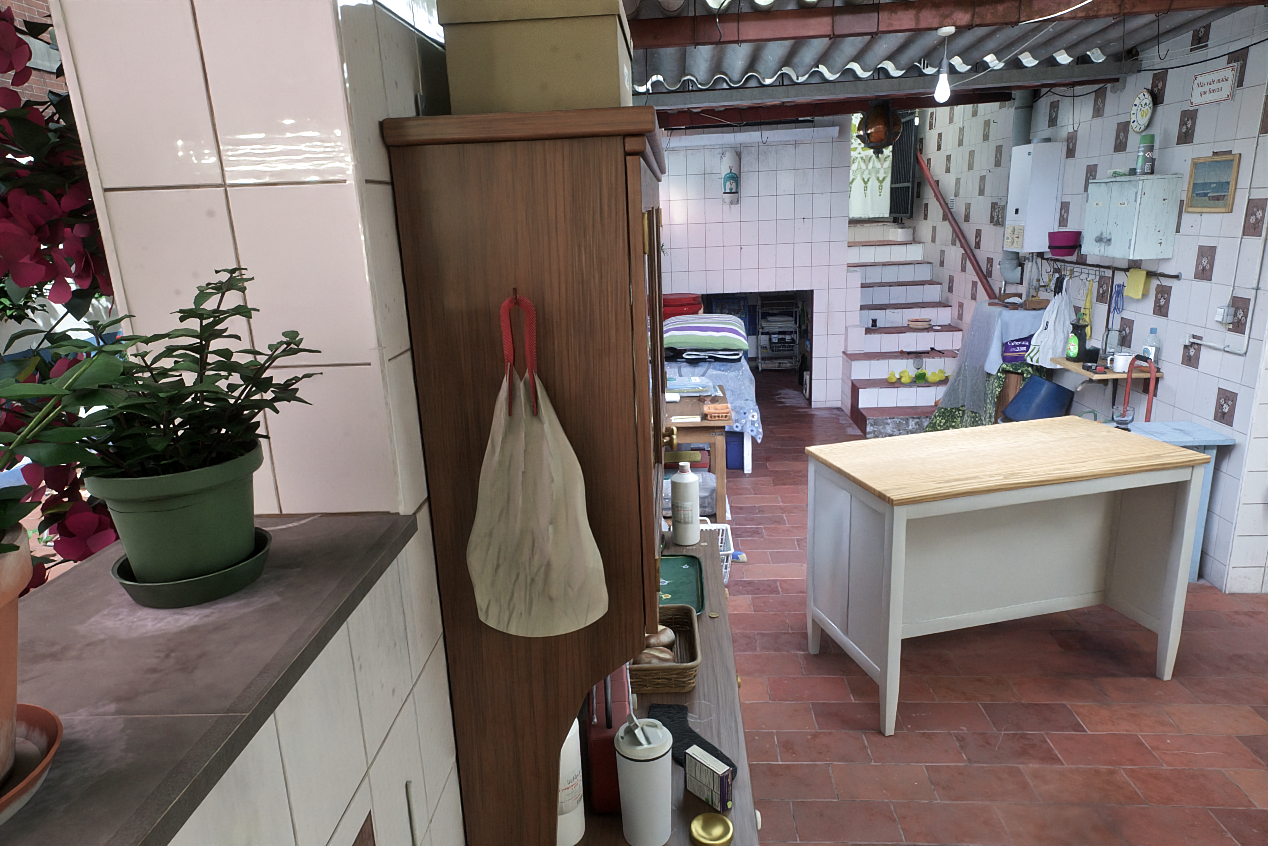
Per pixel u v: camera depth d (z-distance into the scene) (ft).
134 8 2.818
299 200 2.956
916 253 26.697
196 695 2.071
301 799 2.375
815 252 23.238
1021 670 10.677
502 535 3.494
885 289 25.069
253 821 2.117
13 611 1.691
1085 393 16.420
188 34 2.830
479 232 3.270
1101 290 15.725
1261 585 12.419
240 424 2.588
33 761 1.820
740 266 23.456
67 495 3.885
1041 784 8.651
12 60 3.274
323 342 3.090
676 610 6.176
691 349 18.725
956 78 14.500
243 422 2.594
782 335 30.451
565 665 3.771
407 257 3.313
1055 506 10.503
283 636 2.340
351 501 3.257
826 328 23.789
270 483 3.256
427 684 3.536
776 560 14.189
